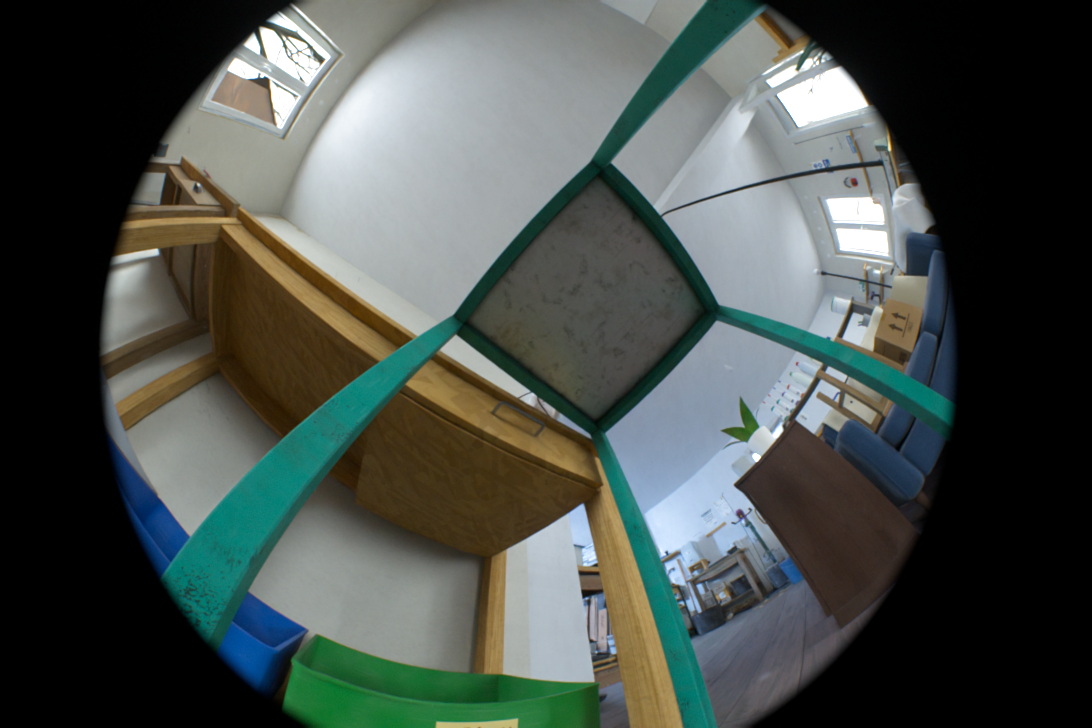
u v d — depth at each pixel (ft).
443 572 1.587
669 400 8.203
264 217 3.676
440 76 3.393
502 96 3.975
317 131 3.477
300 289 1.012
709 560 6.408
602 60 3.161
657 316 1.465
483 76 3.557
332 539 1.175
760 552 4.570
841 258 3.901
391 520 1.598
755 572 4.005
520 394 6.228
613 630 0.587
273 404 1.500
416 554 1.600
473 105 4.072
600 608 8.097
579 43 2.814
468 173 5.068
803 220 4.764
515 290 1.388
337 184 4.650
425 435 1.156
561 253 1.303
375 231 5.524
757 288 6.343
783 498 1.417
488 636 1.051
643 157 4.805
